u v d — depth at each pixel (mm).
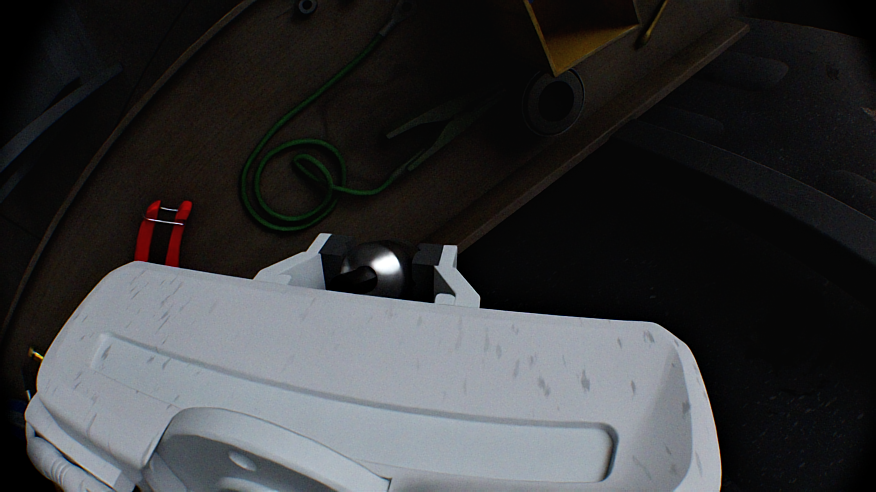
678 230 346
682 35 412
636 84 426
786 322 224
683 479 63
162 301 112
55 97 570
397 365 99
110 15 696
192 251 335
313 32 280
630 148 382
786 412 183
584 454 81
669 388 90
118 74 766
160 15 775
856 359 168
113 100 831
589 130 417
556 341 107
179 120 271
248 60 271
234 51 262
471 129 385
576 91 367
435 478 73
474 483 72
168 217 308
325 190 361
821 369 182
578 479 76
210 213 325
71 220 261
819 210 202
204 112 278
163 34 810
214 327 105
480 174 418
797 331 214
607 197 435
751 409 202
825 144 285
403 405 90
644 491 65
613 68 405
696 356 254
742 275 274
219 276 126
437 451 82
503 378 97
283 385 93
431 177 398
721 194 285
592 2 330
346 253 161
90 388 79
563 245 417
